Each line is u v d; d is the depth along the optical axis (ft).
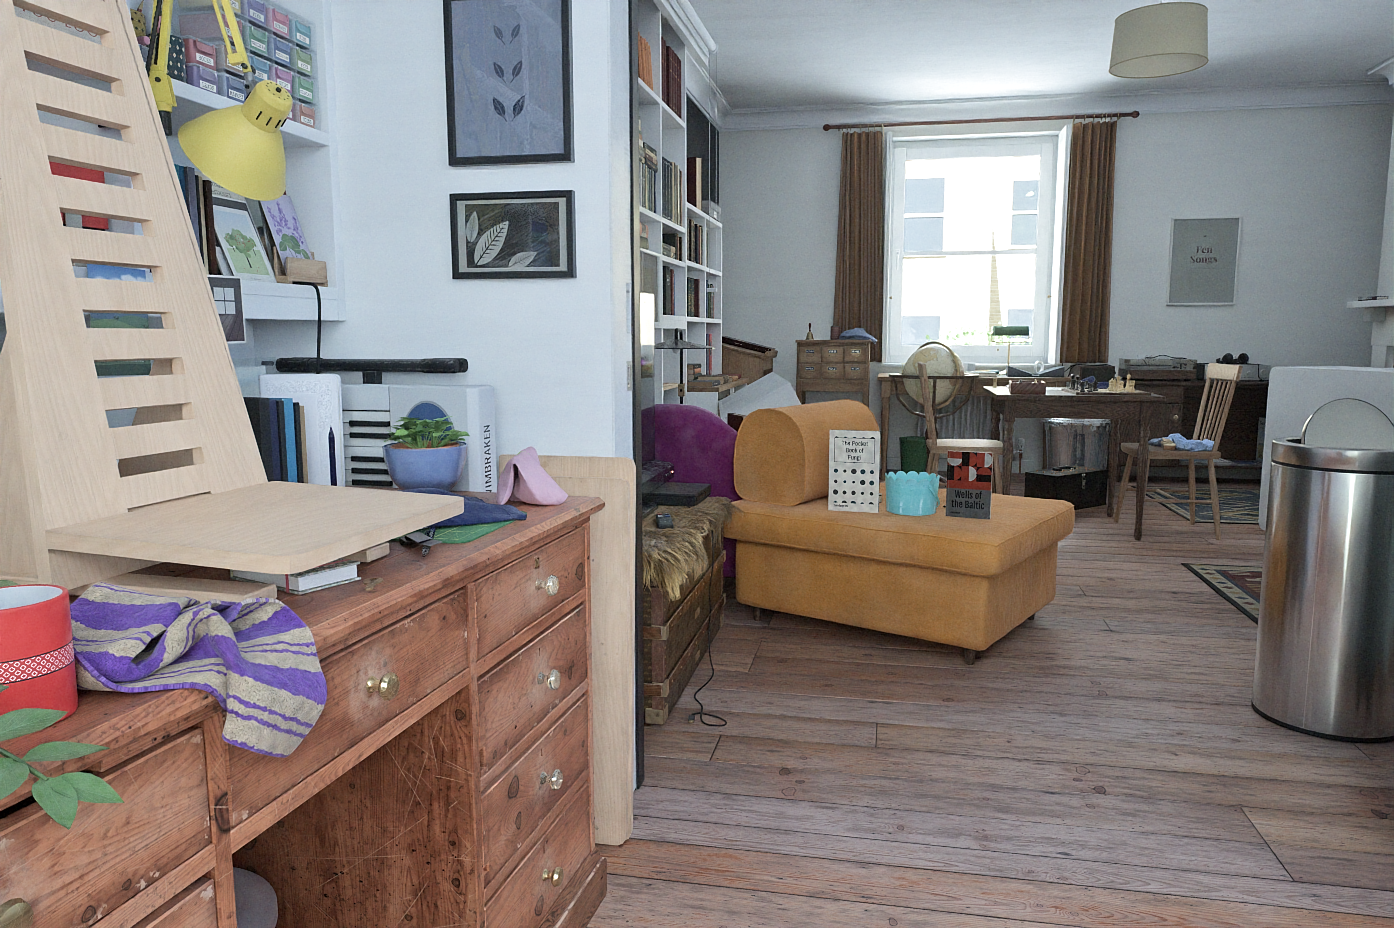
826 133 24.025
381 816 4.494
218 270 5.864
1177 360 23.118
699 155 22.225
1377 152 21.731
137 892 2.540
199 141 4.888
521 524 4.845
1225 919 5.732
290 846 4.650
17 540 3.601
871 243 23.739
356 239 6.672
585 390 6.489
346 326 6.773
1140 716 8.770
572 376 6.494
